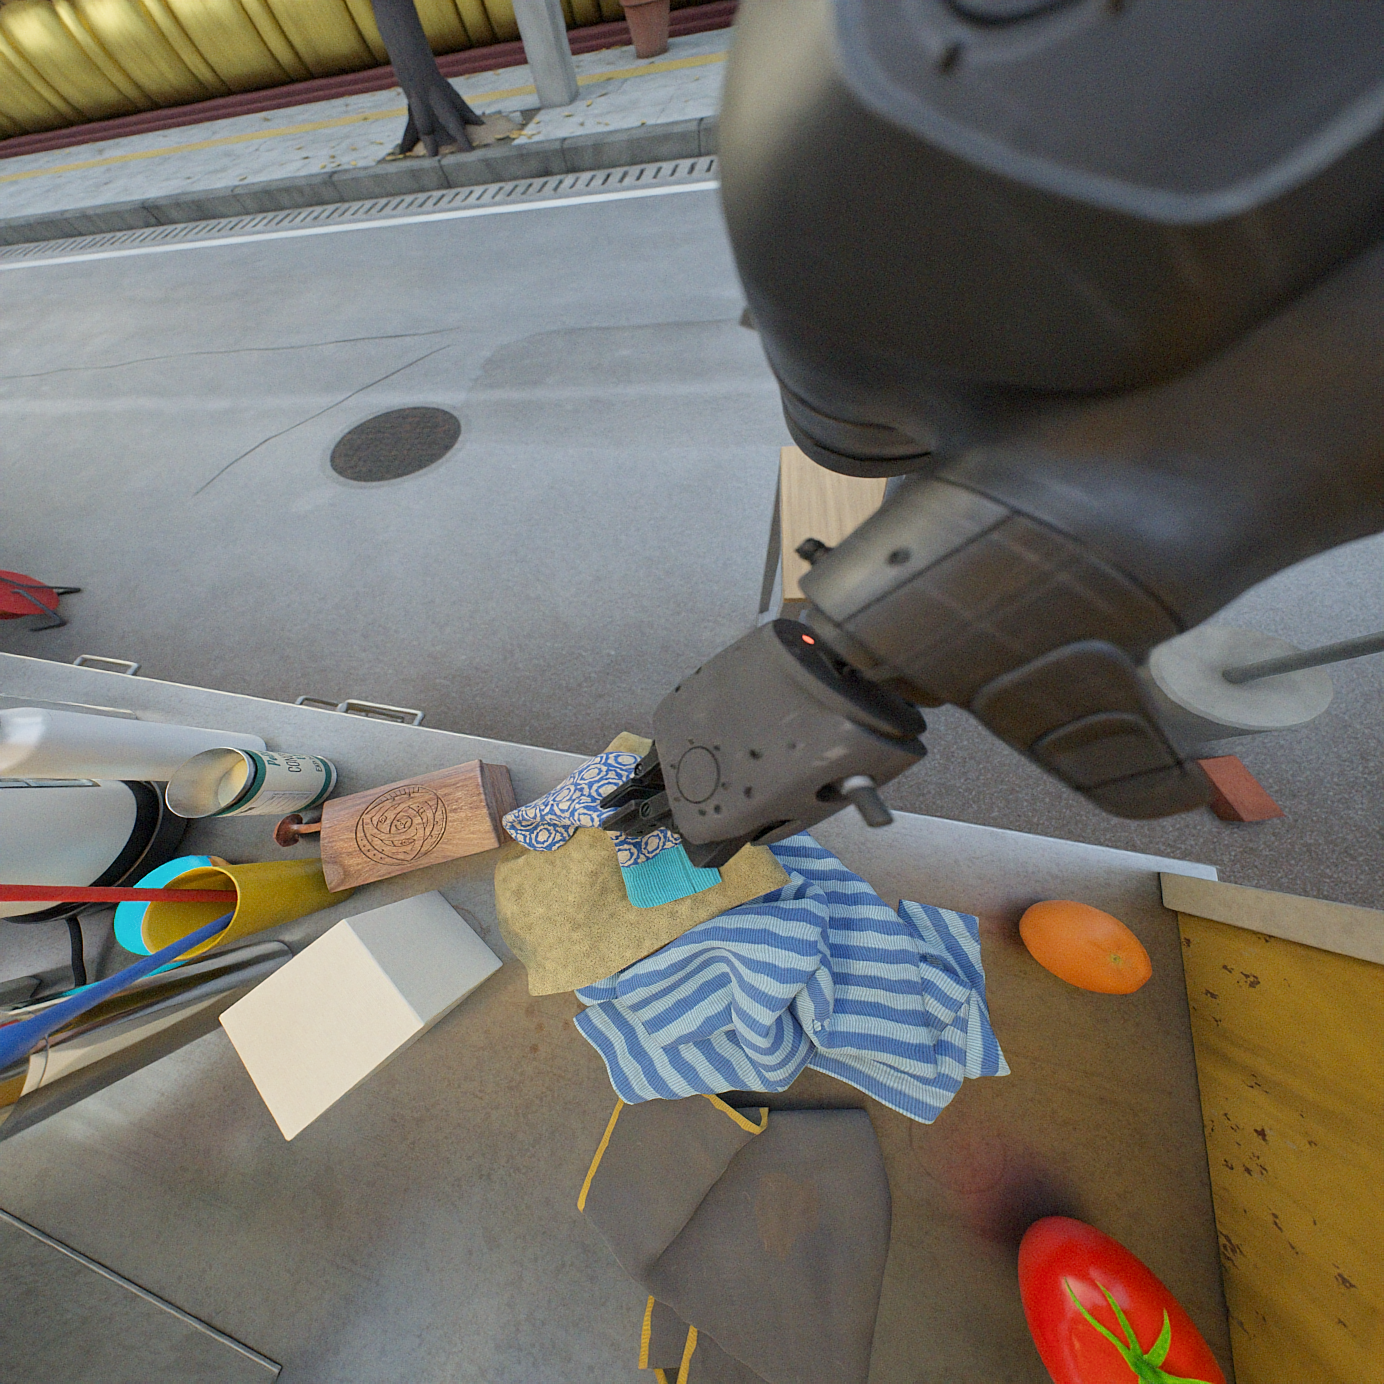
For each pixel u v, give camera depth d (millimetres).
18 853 322
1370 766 995
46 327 3140
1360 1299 184
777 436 1695
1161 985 277
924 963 283
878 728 125
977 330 70
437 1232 273
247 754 351
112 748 323
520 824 323
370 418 2111
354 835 333
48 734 293
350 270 2867
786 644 138
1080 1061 268
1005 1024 279
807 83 59
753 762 143
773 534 852
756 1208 247
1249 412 68
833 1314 220
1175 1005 273
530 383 2062
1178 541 76
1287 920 229
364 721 437
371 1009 250
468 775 343
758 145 68
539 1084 298
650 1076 278
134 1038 249
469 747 410
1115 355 66
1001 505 86
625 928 303
